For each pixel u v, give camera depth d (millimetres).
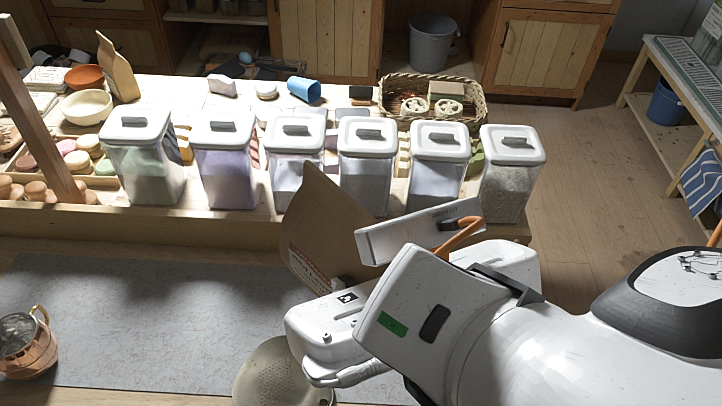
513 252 387
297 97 1555
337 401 786
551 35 2585
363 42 2654
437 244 331
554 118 2880
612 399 190
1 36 770
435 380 266
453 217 337
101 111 1378
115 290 913
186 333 858
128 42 2700
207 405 774
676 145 2576
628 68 3332
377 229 317
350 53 2704
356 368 298
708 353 201
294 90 1533
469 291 268
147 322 870
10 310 874
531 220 2296
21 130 860
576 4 2456
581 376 205
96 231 970
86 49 2739
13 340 803
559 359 217
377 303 263
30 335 818
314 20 2574
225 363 823
